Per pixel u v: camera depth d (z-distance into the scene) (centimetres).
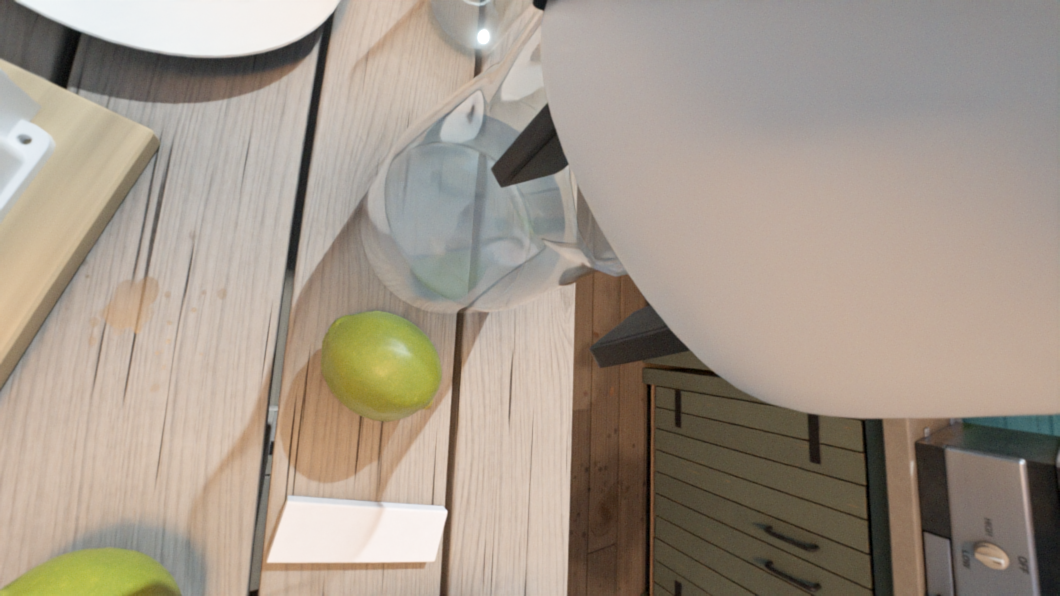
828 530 89.4
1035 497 66.4
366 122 25.1
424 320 25.9
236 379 19.9
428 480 24.9
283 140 22.3
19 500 15.3
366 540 21.7
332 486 21.8
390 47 26.5
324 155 23.5
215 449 19.1
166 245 18.9
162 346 18.4
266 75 22.1
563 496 30.6
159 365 18.3
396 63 26.6
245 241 20.8
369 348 18.4
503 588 26.9
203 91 20.3
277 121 22.2
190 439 18.6
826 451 91.8
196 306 19.3
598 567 124.1
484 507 26.8
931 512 75.1
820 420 93.7
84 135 16.5
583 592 119.8
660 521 129.2
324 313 22.6
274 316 21.2
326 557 20.5
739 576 105.1
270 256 21.4
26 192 15.3
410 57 27.2
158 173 19.0
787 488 98.0
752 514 104.5
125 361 17.6
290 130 22.5
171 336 18.6
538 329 30.9
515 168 6.7
